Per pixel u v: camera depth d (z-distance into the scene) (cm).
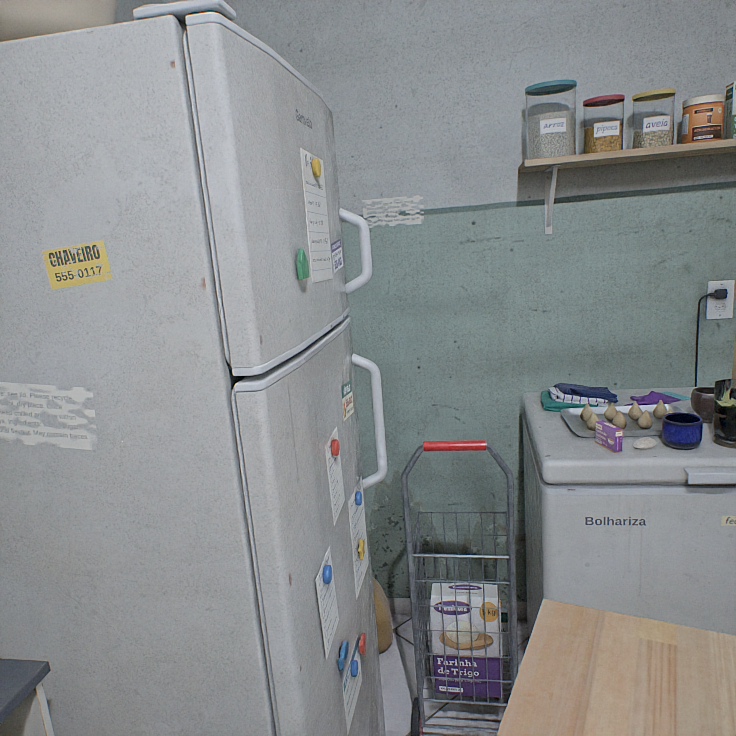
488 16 181.4
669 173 183.1
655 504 137.5
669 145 160.2
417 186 196.4
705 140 162.8
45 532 89.1
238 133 72.9
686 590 141.1
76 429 84.0
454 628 166.5
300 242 93.4
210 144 71.5
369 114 193.7
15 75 73.5
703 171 181.5
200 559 85.6
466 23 182.8
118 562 88.1
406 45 187.1
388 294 206.3
